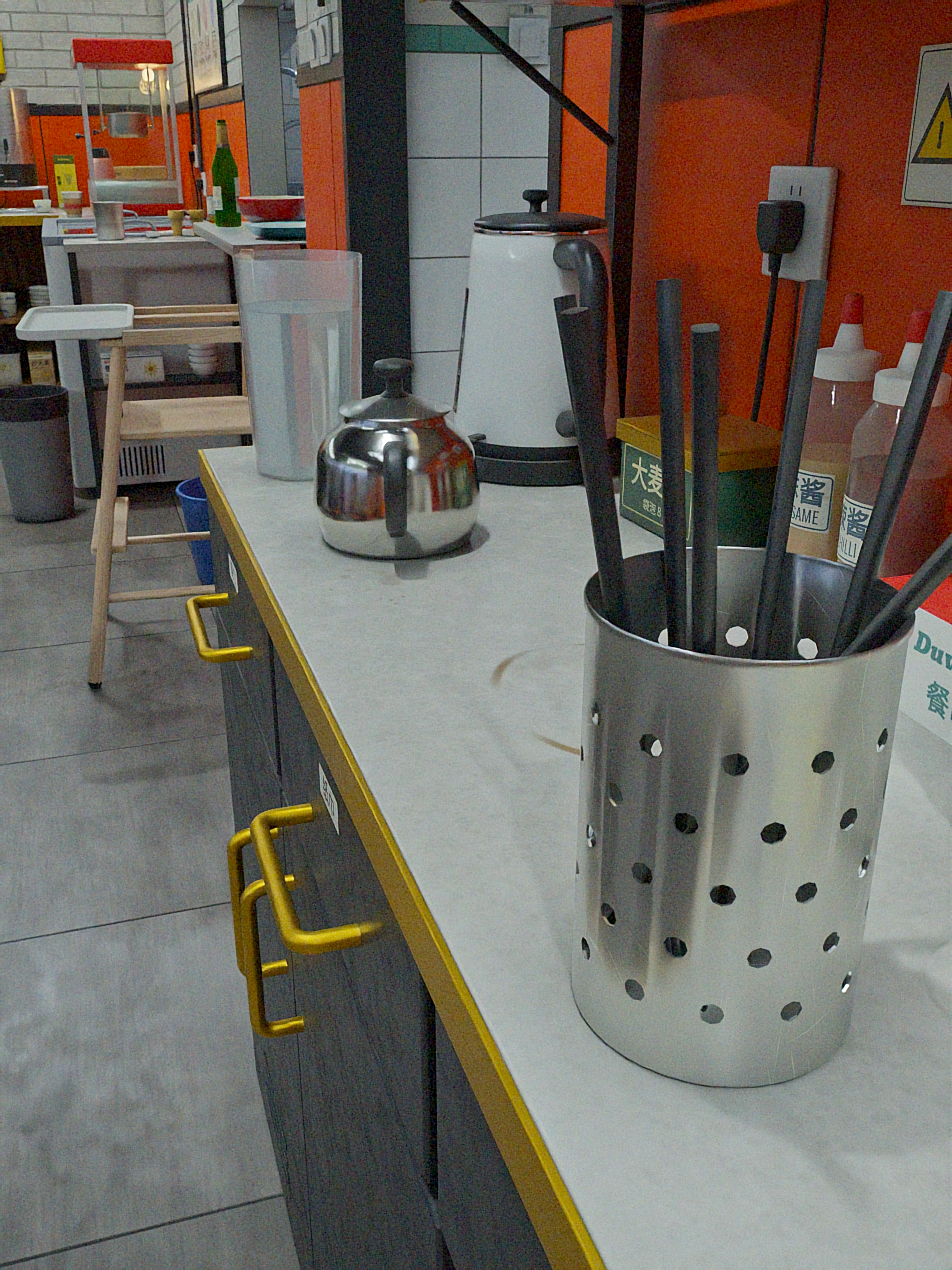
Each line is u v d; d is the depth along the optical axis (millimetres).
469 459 869
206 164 4620
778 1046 376
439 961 450
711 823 346
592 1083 385
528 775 572
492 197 2561
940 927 461
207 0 3918
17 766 2336
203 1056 1594
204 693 2644
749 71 1002
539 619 758
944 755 589
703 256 1110
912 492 698
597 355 966
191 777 2295
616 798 438
